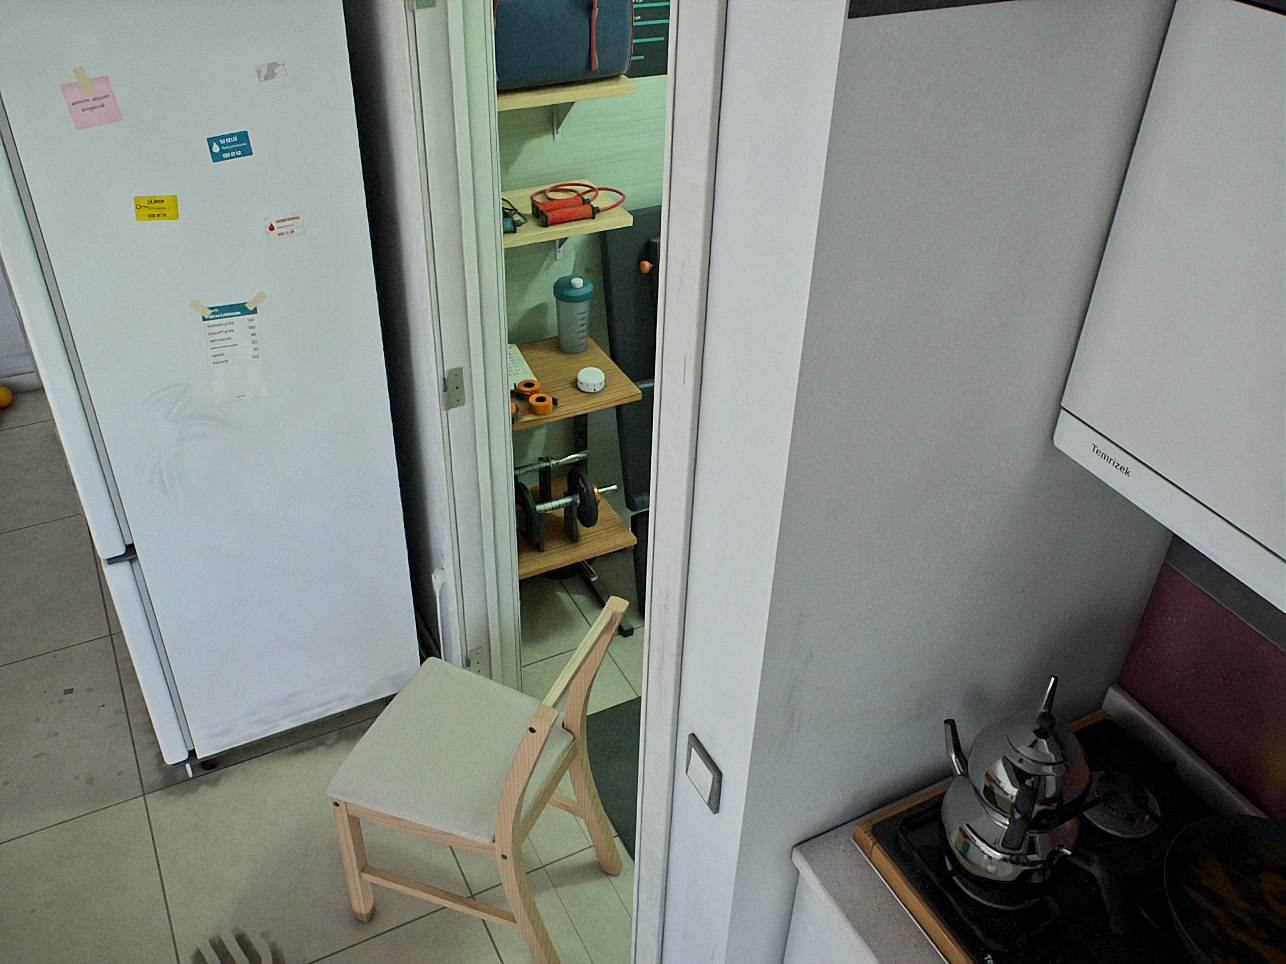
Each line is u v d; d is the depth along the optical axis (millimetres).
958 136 1046
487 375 2351
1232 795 1649
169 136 1947
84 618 3199
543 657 3141
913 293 1129
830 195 1012
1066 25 1035
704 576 1427
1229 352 1120
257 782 2768
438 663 2484
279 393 2302
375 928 2468
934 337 1178
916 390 1210
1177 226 1137
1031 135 1089
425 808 2187
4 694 2964
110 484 2247
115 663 3066
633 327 2936
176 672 2550
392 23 2024
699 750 1564
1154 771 1637
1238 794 1650
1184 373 1173
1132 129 1151
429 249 2142
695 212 1188
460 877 2577
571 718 2350
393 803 2196
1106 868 1368
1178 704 1722
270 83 1978
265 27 1926
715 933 1711
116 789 2736
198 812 2692
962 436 1291
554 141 2693
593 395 2737
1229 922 1440
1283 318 1060
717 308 1226
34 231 1937
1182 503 1219
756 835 1552
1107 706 1830
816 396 1142
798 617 1329
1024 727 1396
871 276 1089
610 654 3160
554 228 2541
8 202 1885
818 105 978
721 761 1526
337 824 2298
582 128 2709
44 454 3815
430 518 2757
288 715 2774
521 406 2687
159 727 2611
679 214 1220
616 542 3006
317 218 2145
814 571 1296
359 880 2390
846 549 1302
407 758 2264
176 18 1856
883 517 1302
